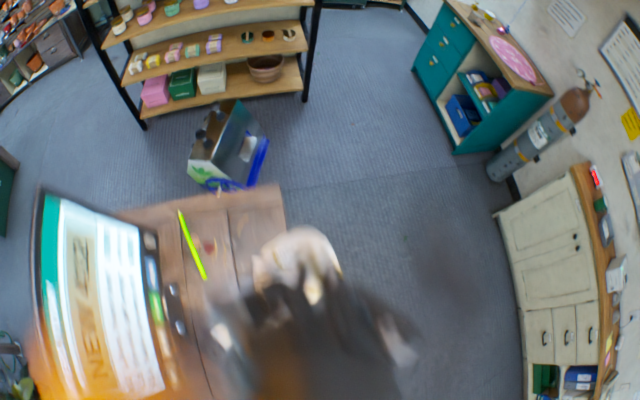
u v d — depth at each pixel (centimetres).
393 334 14.2
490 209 181.9
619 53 53.5
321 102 194.4
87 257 24.8
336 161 177.4
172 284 53.9
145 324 32.1
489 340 143.3
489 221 177.8
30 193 128.0
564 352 92.3
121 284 30.2
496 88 157.9
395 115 199.9
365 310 144.9
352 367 7.8
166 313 38.4
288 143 177.7
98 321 22.8
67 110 164.0
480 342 142.5
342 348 8.7
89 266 24.7
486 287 158.2
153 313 34.8
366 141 186.6
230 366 49.5
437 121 205.2
